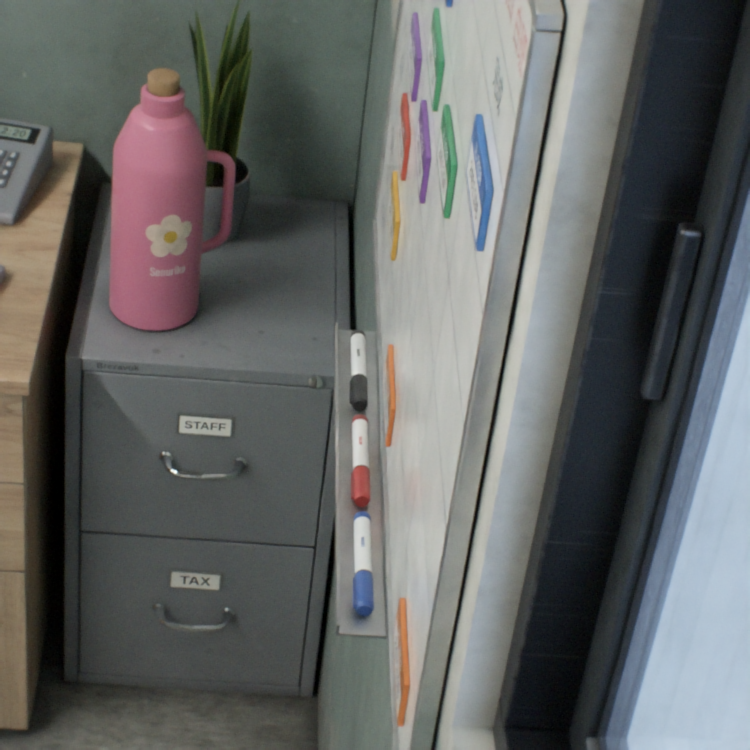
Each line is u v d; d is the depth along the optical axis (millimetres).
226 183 2614
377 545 1793
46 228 2723
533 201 1148
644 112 1008
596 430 1140
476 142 1290
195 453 2689
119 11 2812
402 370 1785
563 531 1189
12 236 2695
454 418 1347
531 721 1295
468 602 1307
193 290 2650
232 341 2655
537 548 1212
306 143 2954
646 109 1007
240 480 2721
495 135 1237
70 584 2841
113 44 2845
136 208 2533
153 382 2612
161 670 2955
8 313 2533
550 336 1138
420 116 1730
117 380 2609
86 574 2829
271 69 2875
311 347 2663
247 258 2841
